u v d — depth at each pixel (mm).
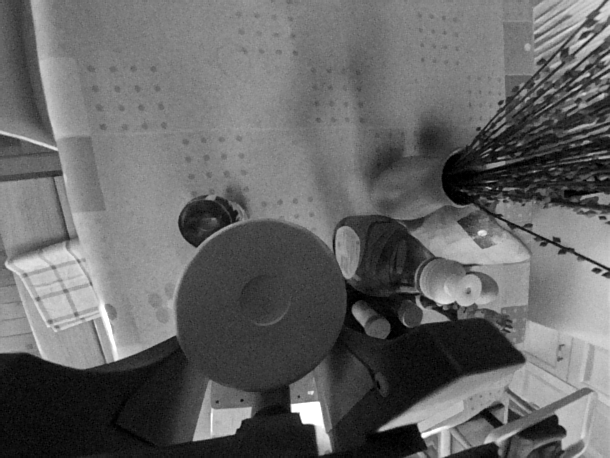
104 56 244
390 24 315
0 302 832
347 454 55
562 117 96
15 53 408
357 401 63
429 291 128
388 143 339
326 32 297
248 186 301
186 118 273
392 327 376
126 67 251
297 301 72
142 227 278
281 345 68
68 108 235
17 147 785
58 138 239
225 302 67
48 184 479
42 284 495
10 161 785
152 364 53
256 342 67
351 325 357
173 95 267
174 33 258
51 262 492
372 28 310
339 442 80
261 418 232
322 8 292
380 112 329
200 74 270
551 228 573
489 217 295
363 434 61
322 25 295
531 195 121
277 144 302
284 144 304
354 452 56
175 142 274
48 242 493
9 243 475
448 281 122
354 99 318
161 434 57
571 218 533
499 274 426
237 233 72
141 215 276
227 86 279
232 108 284
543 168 157
